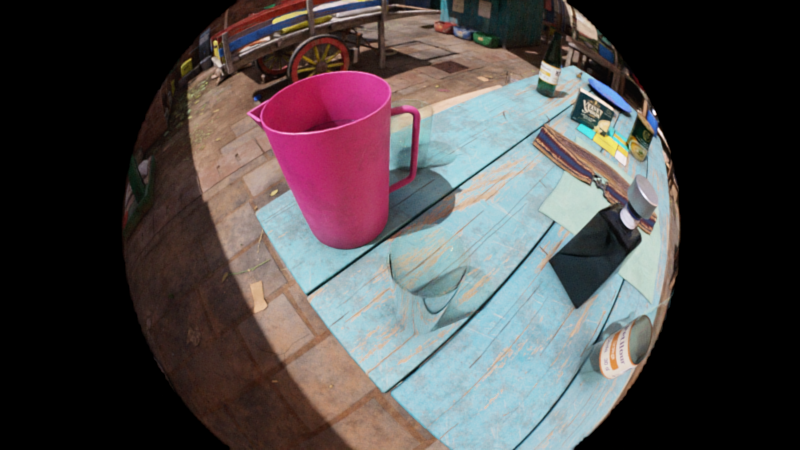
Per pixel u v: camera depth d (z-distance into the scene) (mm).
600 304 290
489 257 338
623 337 176
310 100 281
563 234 357
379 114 215
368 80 263
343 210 277
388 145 265
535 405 225
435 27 3327
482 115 535
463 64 2466
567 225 365
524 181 419
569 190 409
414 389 246
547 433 198
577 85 739
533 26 3043
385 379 253
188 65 3025
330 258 337
